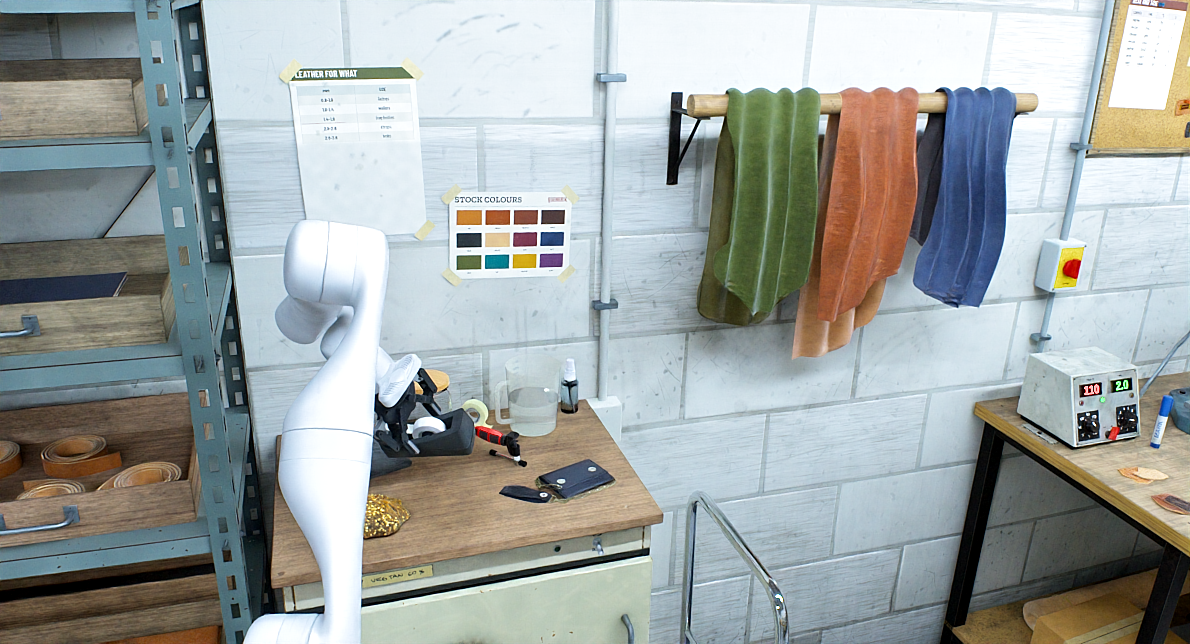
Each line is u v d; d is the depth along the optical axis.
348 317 1.308
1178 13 2.054
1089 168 2.142
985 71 1.953
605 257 1.784
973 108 1.780
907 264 2.065
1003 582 2.574
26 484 1.338
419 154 1.619
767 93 1.637
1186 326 2.457
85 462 1.402
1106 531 2.654
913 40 1.869
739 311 1.851
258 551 1.716
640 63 1.696
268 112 1.519
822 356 1.966
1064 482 2.510
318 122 1.547
